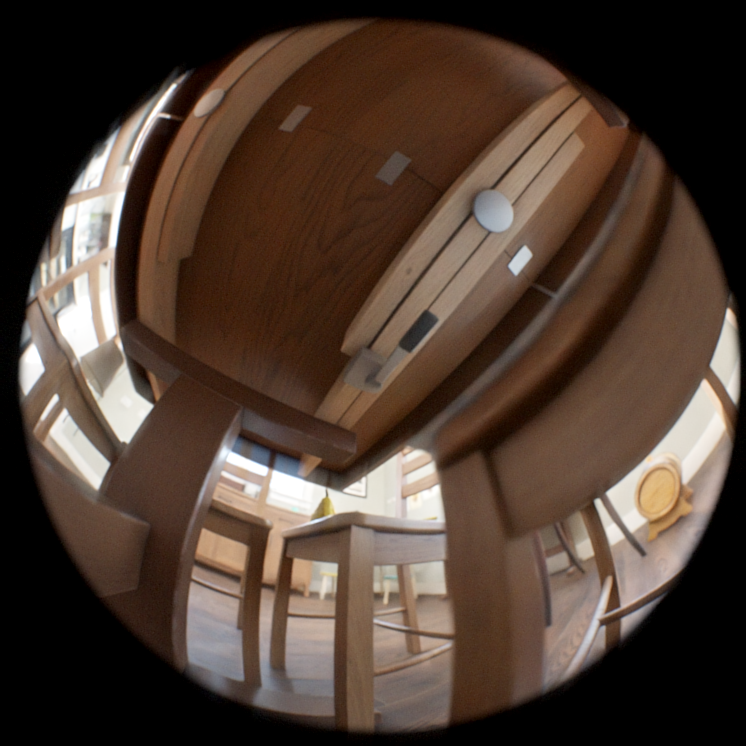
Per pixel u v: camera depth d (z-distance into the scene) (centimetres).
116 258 13.5
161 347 26.0
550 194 19.1
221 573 85.7
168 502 13.4
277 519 145.2
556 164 11.1
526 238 25.9
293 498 206.7
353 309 35.7
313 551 27.1
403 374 44.8
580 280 6.2
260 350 40.1
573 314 6.2
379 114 13.6
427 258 23.6
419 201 24.1
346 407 39.4
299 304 34.6
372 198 23.9
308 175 20.6
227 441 26.4
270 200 22.4
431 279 25.0
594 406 5.6
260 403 34.9
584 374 6.5
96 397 80.4
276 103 9.1
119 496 7.7
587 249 19.2
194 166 10.4
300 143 16.4
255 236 25.9
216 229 23.5
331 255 29.5
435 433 12.2
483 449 10.1
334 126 14.9
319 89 8.5
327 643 27.4
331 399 40.6
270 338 38.5
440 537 28.0
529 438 8.2
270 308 34.6
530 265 29.0
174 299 29.5
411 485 73.3
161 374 26.9
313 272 31.1
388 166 20.1
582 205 18.0
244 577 37.2
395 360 27.8
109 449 16.4
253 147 14.9
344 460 42.0
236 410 29.9
